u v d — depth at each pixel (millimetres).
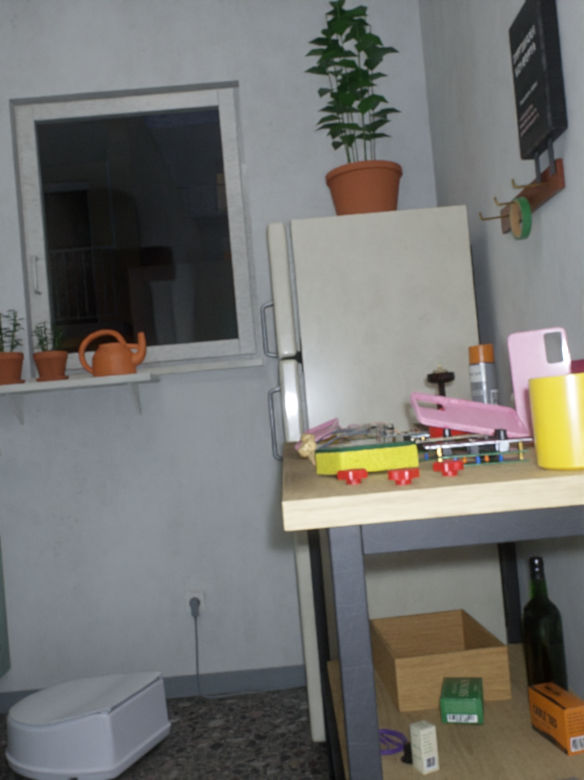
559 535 692
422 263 2014
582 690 1625
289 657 2565
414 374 2007
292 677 2551
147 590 2564
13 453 2569
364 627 685
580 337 1469
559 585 1711
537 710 1393
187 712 2410
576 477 686
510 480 691
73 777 2031
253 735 2195
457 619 1856
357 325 2008
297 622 2568
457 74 2194
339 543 687
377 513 683
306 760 2011
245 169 2656
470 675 1559
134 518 2569
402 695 1546
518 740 1376
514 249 1820
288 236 2024
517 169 1748
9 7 2604
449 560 1997
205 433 2578
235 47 2610
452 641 1853
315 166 2603
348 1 2618
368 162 2223
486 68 1915
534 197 1614
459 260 2015
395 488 707
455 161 2304
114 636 2559
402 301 2011
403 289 2012
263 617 2567
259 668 2559
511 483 685
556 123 1432
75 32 2604
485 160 1993
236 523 2573
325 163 2604
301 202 2600
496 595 1996
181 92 2659
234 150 2614
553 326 1607
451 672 1556
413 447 870
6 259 2584
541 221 1624
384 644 1651
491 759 1314
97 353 2443
